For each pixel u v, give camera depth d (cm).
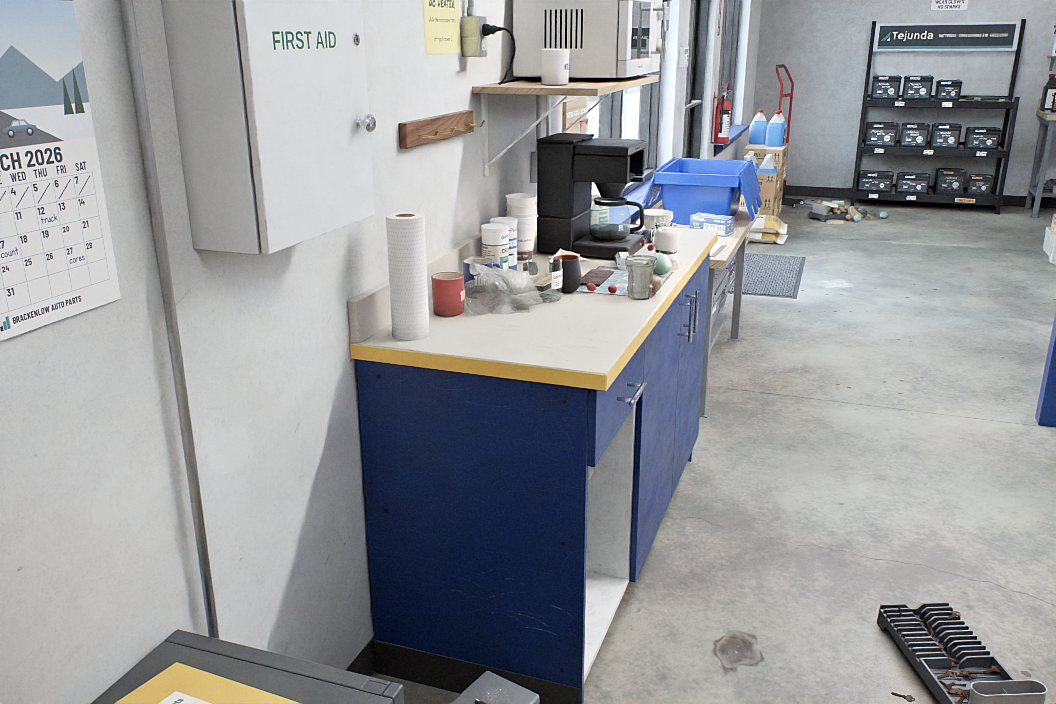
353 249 204.4
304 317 188.7
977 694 209.6
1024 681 213.7
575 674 215.3
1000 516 311.9
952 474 341.1
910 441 368.3
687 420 317.3
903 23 830.2
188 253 153.7
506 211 274.1
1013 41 806.4
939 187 835.1
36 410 128.1
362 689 145.4
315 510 201.2
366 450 215.8
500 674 222.7
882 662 240.3
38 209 123.9
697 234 315.8
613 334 212.3
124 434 144.4
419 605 225.0
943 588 272.0
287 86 149.7
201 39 141.5
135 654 152.4
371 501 220.1
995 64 819.5
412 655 230.5
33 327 125.2
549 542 206.3
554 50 252.9
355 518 218.9
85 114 129.7
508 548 210.7
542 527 205.7
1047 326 509.3
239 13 138.0
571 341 207.6
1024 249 685.3
